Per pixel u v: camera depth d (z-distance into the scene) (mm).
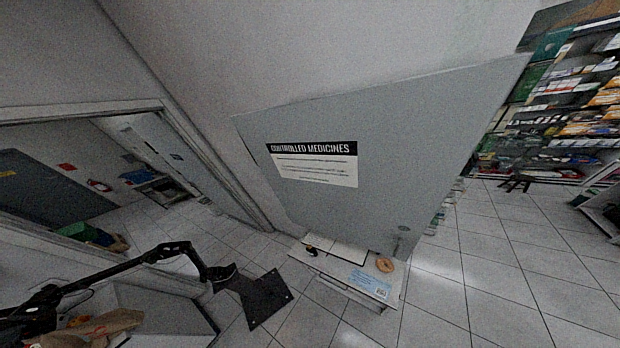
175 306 1213
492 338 1017
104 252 1012
